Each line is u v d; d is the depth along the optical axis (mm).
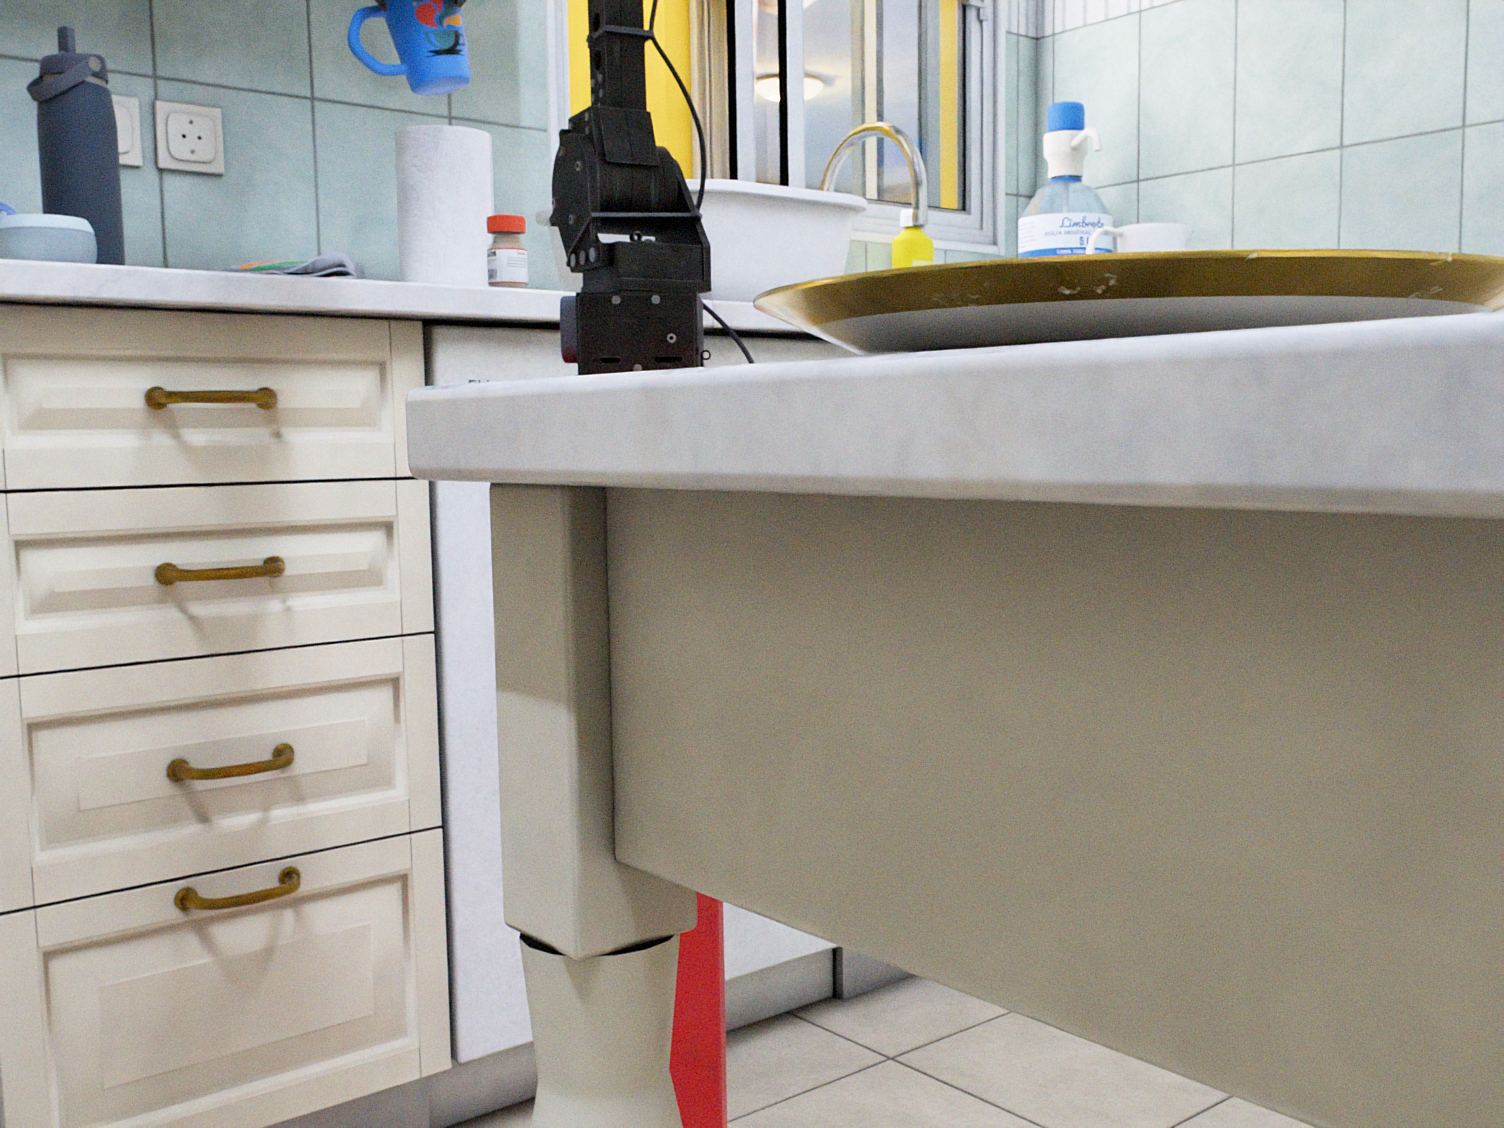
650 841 450
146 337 1292
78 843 1294
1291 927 284
